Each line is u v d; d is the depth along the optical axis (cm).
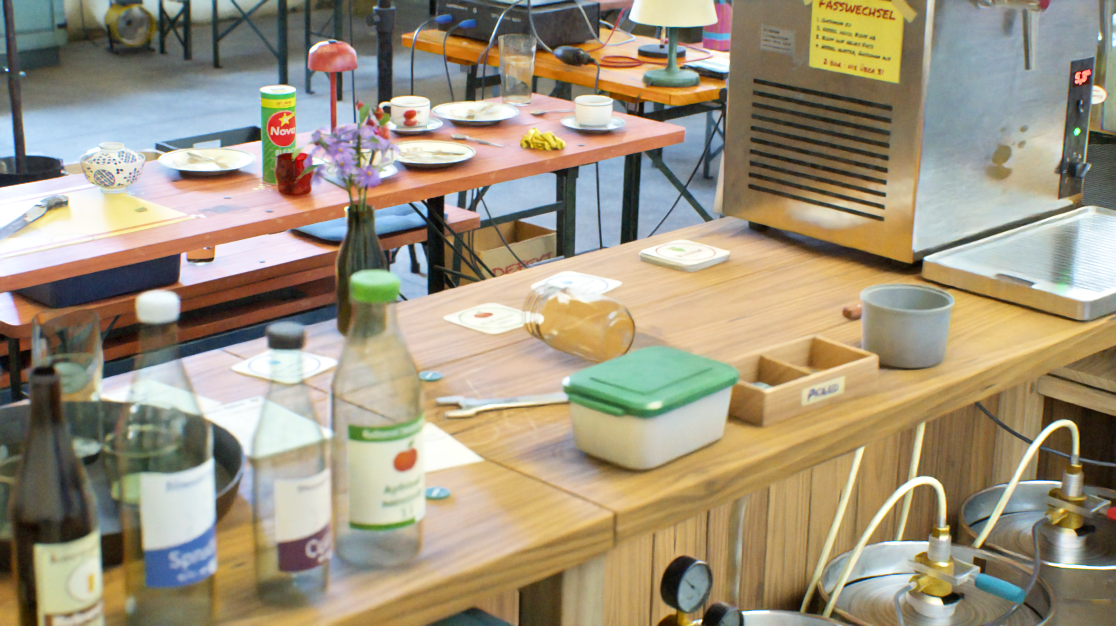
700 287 268.5
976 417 359.8
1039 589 315.1
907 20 266.0
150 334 479.4
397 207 474.2
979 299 266.0
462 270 567.6
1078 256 277.5
